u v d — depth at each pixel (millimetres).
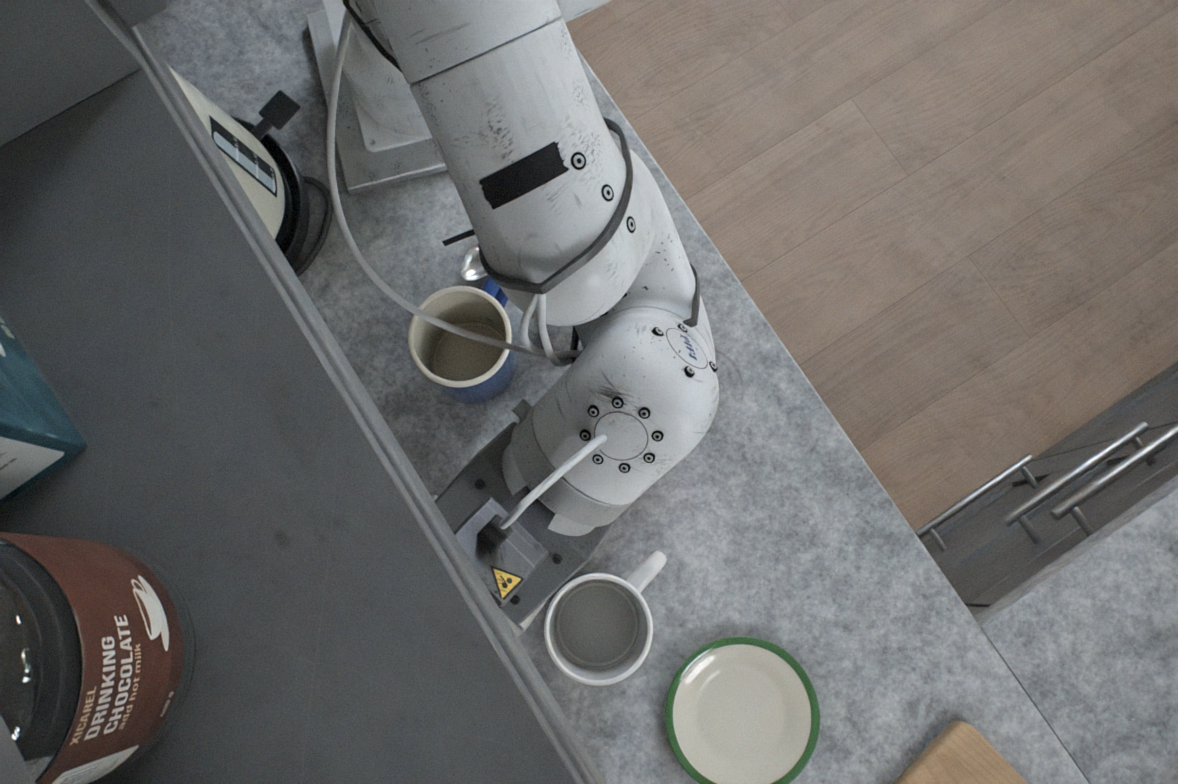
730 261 1843
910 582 838
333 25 835
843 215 1862
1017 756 812
